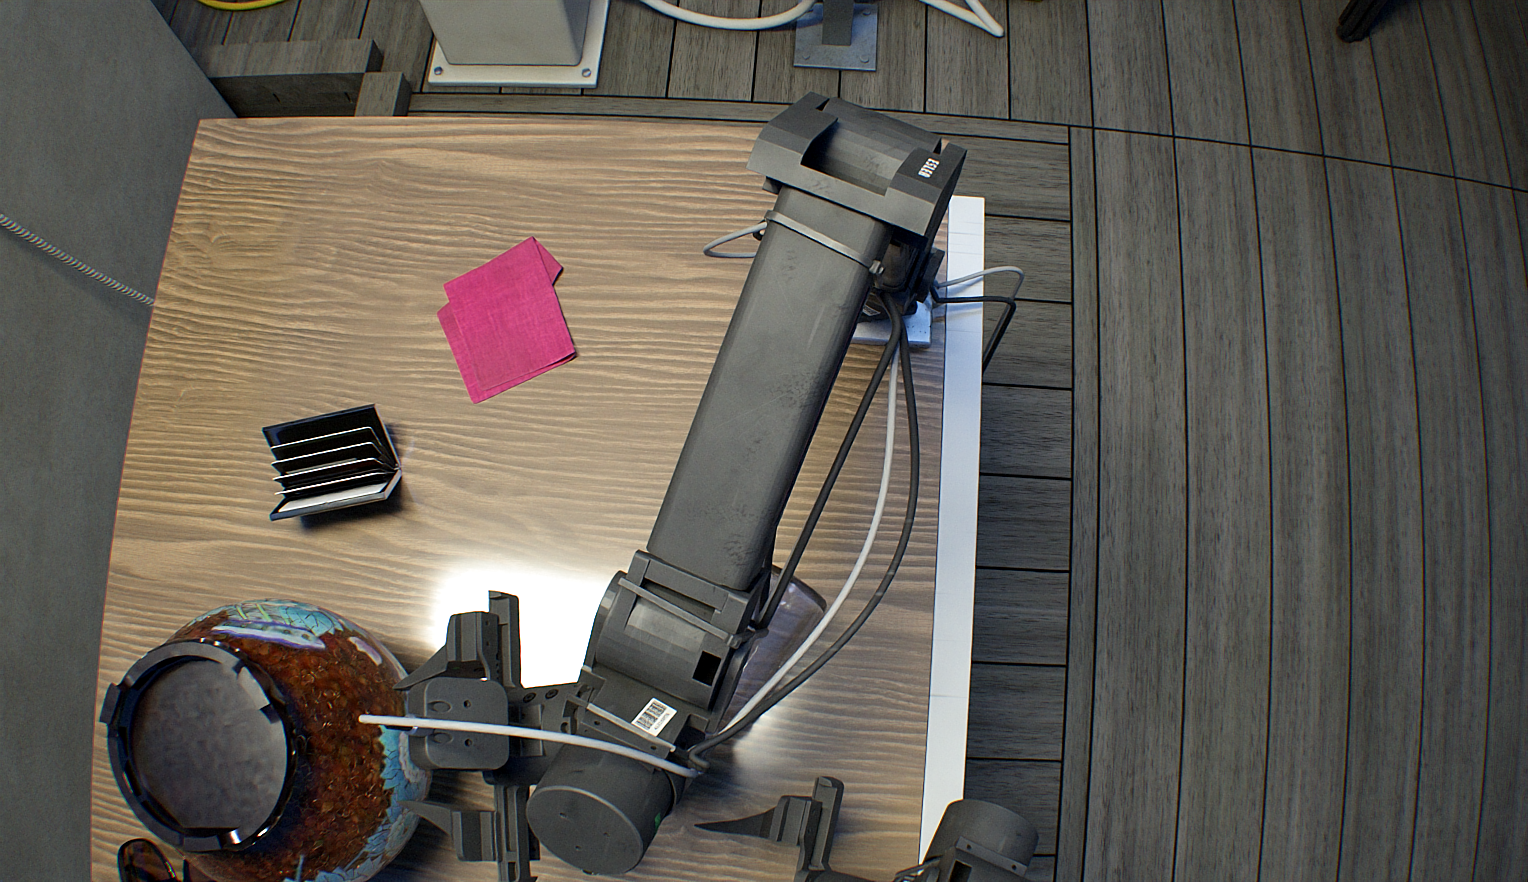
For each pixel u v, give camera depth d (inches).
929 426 38.77
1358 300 78.11
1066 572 75.22
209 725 26.71
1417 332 77.51
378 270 40.30
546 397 39.11
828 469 38.44
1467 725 70.50
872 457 38.53
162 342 39.75
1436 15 84.45
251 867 27.22
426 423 38.92
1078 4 83.98
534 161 41.26
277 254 40.52
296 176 41.28
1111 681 71.93
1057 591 73.39
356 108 79.23
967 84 82.22
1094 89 82.14
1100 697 71.70
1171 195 80.05
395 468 38.37
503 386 39.16
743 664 24.51
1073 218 79.62
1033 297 78.21
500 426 38.88
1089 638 72.63
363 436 36.89
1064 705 72.29
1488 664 71.50
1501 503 74.32
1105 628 72.77
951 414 38.98
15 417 53.51
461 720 24.00
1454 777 69.62
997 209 79.79
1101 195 80.05
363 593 37.52
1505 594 72.69
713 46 83.11
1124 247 79.08
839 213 21.86
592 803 22.50
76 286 60.31
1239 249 79.05
